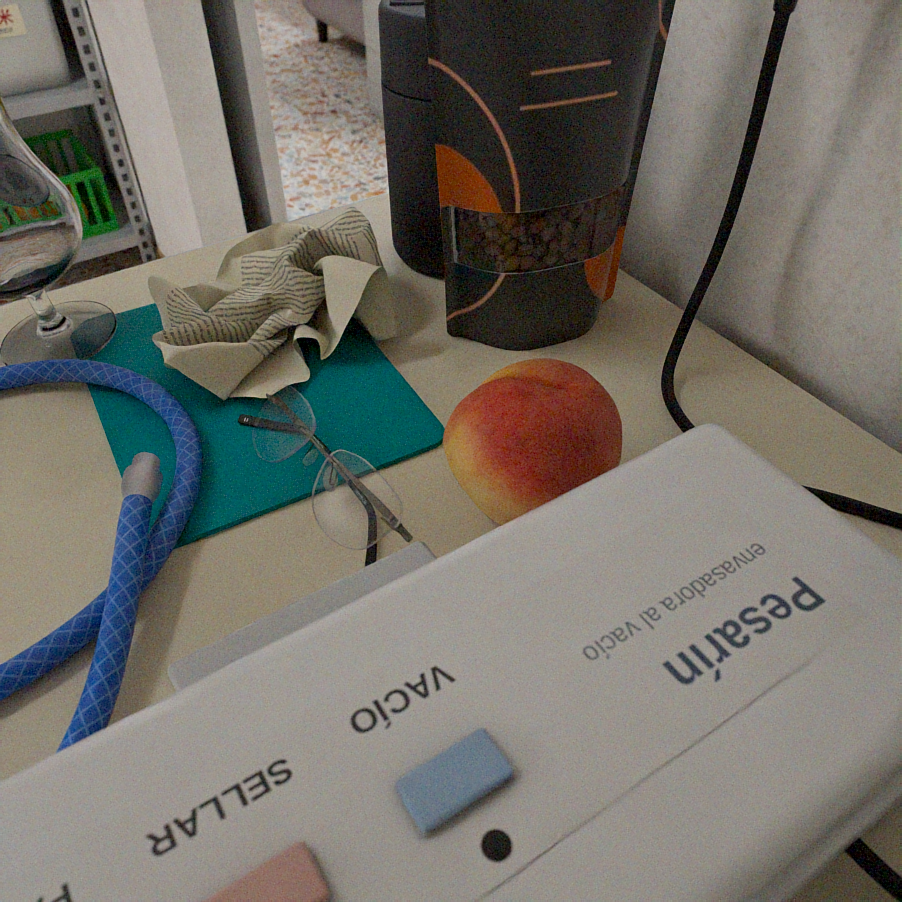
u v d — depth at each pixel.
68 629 0.330
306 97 3.136
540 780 0.222
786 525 0.289
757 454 0.317
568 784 0.221
